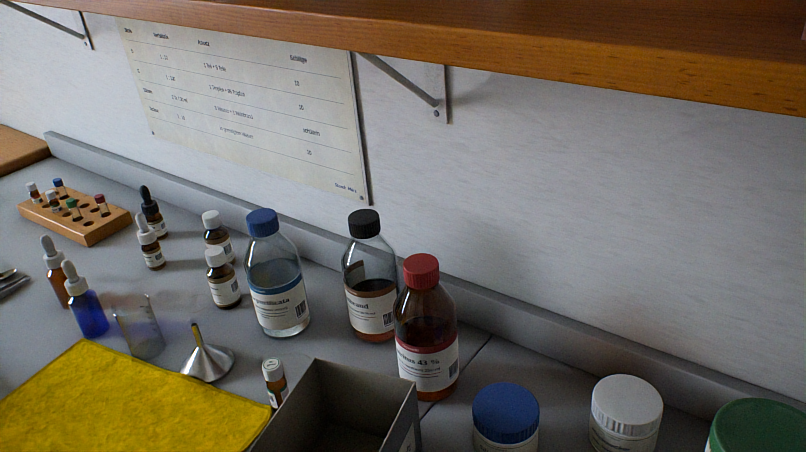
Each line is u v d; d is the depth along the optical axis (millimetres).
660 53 278
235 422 633
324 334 737
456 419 615
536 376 653
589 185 564
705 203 507
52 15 1012
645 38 292
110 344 754
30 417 662
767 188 472
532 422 538
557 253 623
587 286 620
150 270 881
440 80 602
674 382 589
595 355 633
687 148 494
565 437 587
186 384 677
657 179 522
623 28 308
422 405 634
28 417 662
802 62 250
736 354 556
